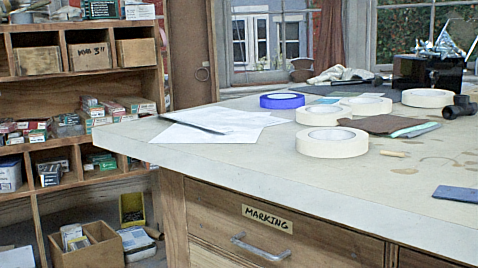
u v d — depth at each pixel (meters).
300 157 0.734
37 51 1.795
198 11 2.821
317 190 0.598
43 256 1.981
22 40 2.049
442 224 0.484
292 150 0.776
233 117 1.068
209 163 0.750
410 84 1.253
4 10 1.870
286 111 1.116
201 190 0.933
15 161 1.901
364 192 0.573
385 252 0.648
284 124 0.975
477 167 0.645
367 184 0.600
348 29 3.151
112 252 2.025
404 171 0.642
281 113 1.094
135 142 0.906
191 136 0.906
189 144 0.849
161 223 2.395
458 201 0.531
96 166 2.204
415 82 1.229
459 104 0.943
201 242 0.970
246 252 0.869
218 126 0.978
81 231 2.113
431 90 1.147
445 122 0.922
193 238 0.988
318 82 1.557
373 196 0.559
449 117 0.937
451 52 1.194
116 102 2.217
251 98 1.335
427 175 0.623
